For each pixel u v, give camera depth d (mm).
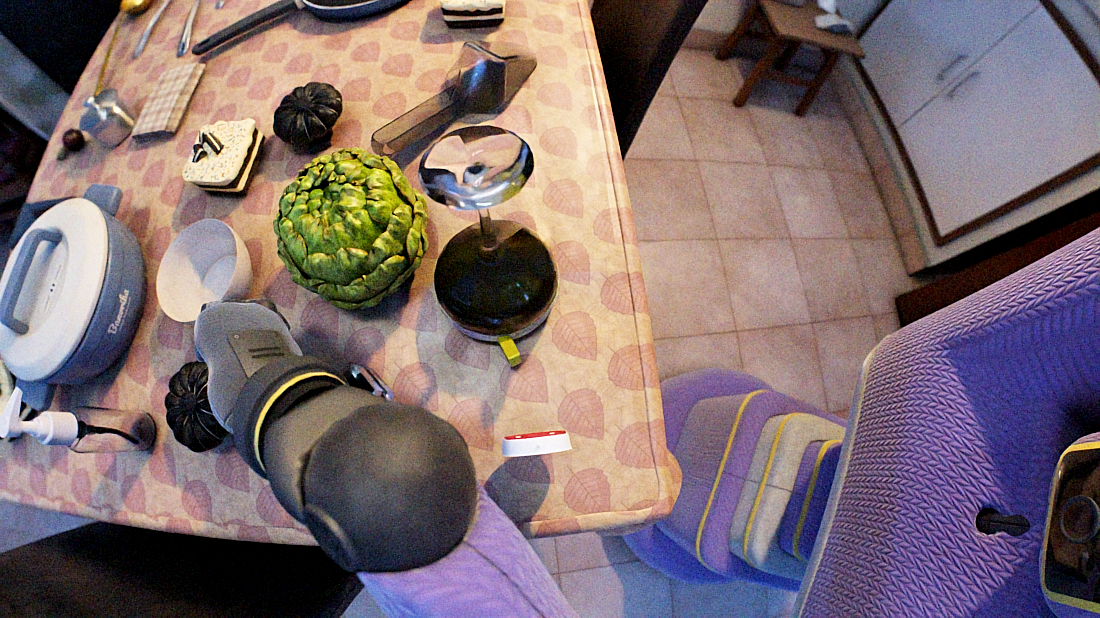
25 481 232
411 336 337
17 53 437
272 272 336
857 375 1186
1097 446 104
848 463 360
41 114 576
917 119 1161
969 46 862
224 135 326
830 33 1079
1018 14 661
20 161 647
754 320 1192
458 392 329
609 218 385
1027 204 807
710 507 621
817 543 350
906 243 1312
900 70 1178
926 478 243
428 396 325
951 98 992
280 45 410
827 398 1153
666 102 1382
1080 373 148
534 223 375
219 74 391
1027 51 676
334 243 258
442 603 119
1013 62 731
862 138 1455
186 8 423
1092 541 87
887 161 1346
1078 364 149
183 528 263
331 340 327
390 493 119
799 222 1311
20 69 458
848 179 1406
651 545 833
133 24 410
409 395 324
